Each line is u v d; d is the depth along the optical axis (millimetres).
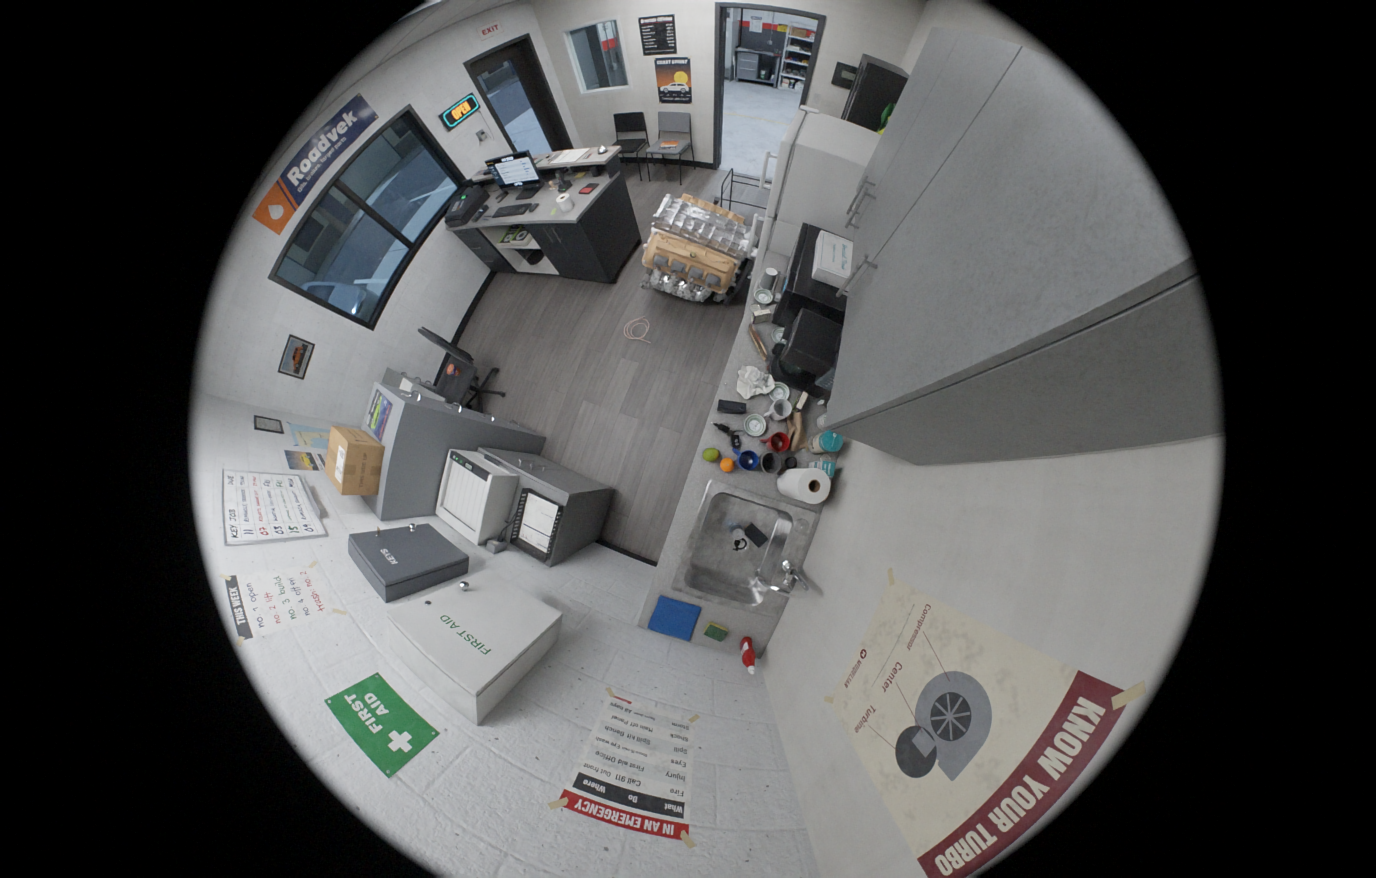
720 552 1246
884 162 452
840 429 555
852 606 632
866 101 791
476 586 641
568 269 2050
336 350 903
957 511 414
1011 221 118
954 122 151
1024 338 124
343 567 367
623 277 2278
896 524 605
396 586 461
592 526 1751
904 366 318
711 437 1150
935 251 257
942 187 223
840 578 760
